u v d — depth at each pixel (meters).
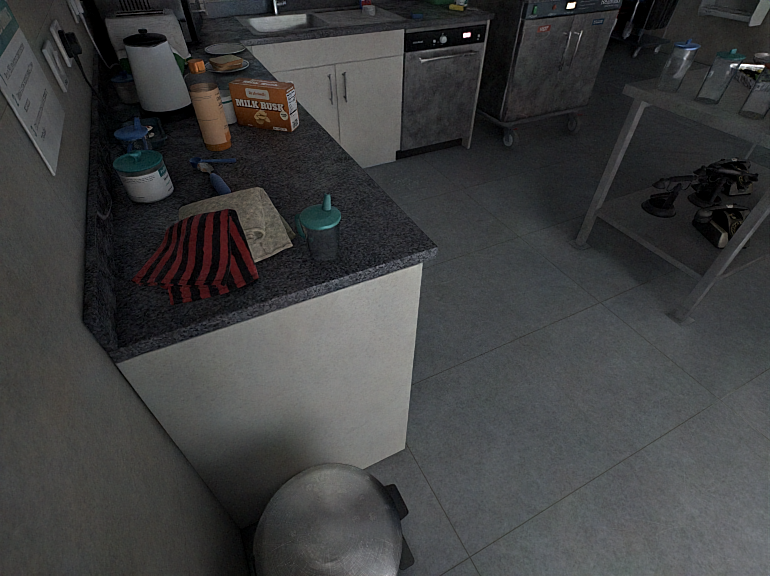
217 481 1.032
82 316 0.605
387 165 3.006
